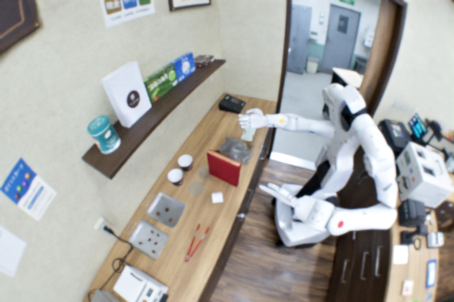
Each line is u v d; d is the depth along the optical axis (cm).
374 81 113.4
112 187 73.2
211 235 82.0
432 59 54.5
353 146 67.8
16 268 18.1
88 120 54.2
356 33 292.5
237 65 150.7
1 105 18.5
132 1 50.7
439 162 58.0
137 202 93.3
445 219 72.6
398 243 55.9
